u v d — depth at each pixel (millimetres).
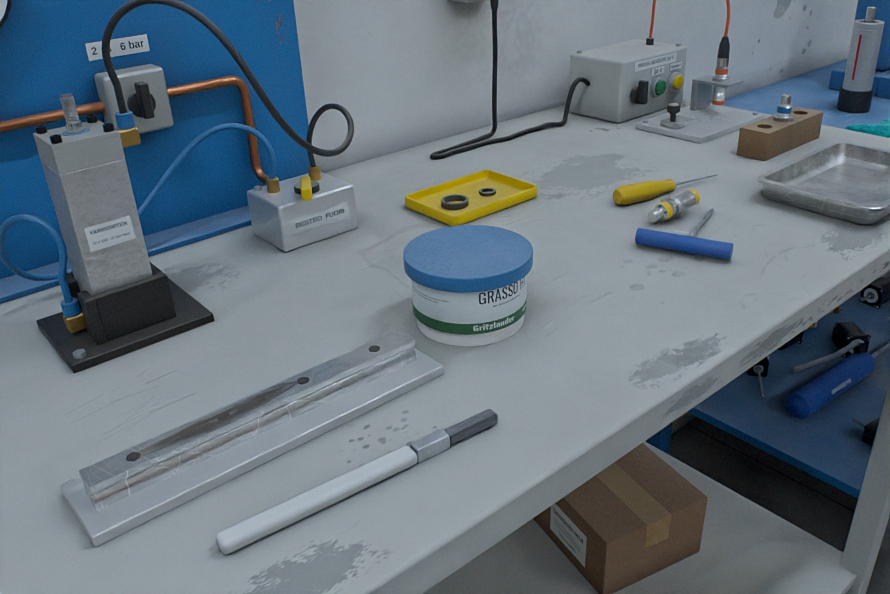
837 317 1969
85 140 582
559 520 1301
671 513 1226
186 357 626
